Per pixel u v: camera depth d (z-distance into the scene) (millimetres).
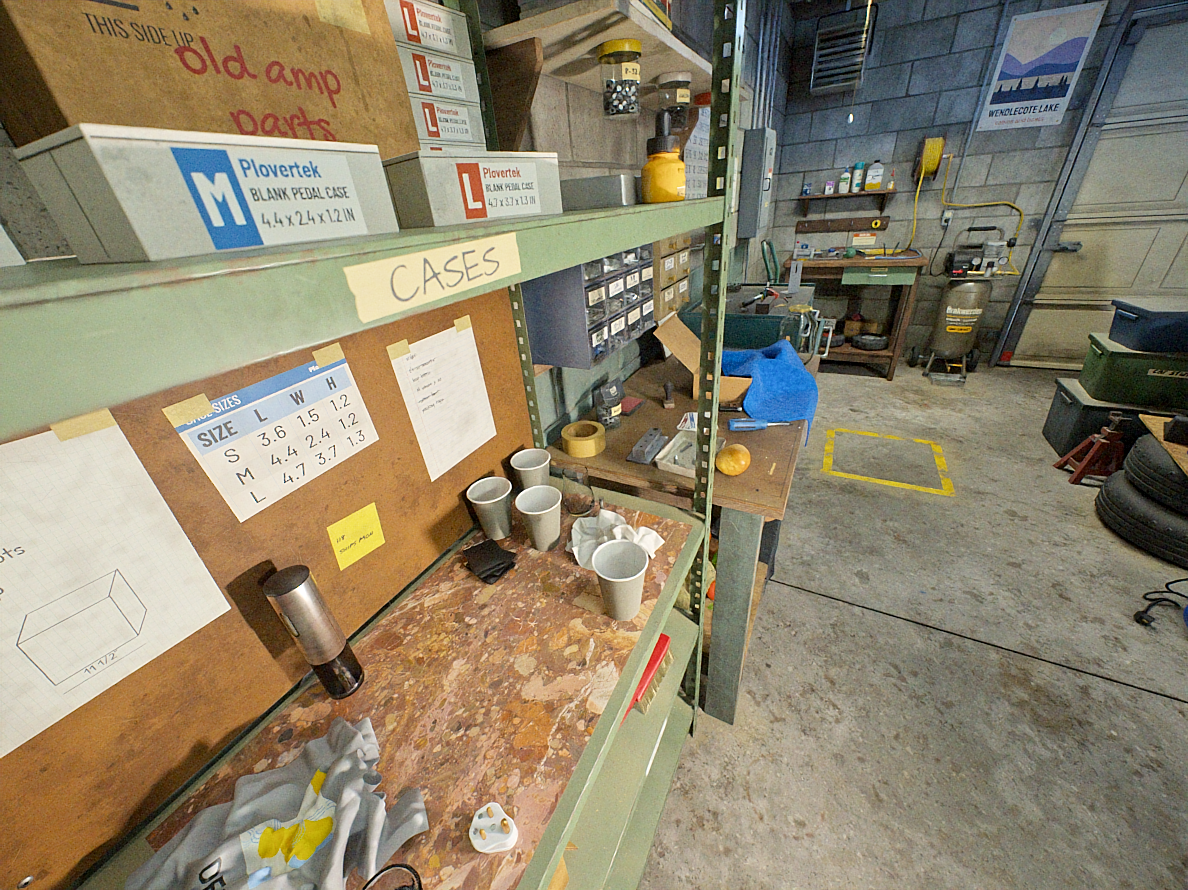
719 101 596
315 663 588
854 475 2377
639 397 1405
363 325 176
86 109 274
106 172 149
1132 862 993
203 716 542
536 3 754
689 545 852
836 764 1206
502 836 462
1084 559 1757
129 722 479
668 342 1334
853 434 2761
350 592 696
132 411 440
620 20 668
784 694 1384
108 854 497
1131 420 2005
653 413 1293
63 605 419
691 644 1015
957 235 3215
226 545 533
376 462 699
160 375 125
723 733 1298
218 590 533
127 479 444
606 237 338
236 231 184
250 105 342
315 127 381
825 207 3629
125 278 115
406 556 786
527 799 505
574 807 496
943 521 2011
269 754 571
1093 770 1148
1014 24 2742
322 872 432
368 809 472
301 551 616
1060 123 2839
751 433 1141
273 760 564
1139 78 2604
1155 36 2514
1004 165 3041
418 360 736
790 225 3800
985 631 1518
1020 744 1213
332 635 590
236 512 536
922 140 3176
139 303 118
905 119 3168
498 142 774
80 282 109
